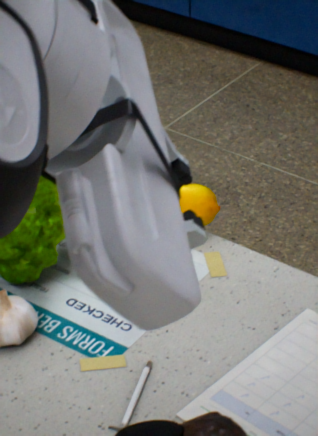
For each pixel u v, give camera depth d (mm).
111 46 578
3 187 397
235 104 3025
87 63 504
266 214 2575
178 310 550
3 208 401
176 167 649
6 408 1005
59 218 1114
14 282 1141
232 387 1027
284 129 2909
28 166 406
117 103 557
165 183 587
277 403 1008
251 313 1121
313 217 2564
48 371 1048
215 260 1196
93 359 1062
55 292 1150
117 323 1108
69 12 501
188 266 562
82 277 525
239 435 852
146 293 534
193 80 3146
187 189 1222
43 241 1102
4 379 1038
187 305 547
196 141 2857
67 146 515
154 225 550
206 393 1020
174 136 2879
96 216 526
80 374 1045
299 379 1035
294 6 3010
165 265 536
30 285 1160
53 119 500
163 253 542
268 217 2565
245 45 3271
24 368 1052
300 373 1042
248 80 3146
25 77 422
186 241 575
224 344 1081
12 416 997
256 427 983
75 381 1037
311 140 2861
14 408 1005
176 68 3211
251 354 1066
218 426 857
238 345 1080
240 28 3164
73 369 1051
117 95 564
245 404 1008
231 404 1008
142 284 528
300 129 2909
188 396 1019
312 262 2417
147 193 561
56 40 486
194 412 999
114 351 1072
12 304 1071
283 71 3195
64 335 1092
